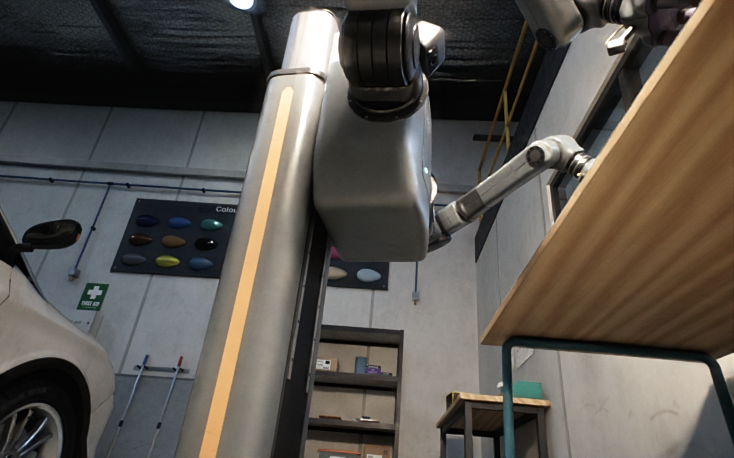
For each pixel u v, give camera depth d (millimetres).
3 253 1699
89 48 6238
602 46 2355
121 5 5677
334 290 5203
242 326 689
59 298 5182
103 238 5521
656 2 746
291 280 743
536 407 2740
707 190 691
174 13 5702
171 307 5124
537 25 876
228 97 6410
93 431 2285
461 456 4426
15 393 1747
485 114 6210
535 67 6153
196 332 4993
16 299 1701
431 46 1023
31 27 6025
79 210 5699
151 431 4546
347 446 4470
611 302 1060
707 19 466
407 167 765
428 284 5229
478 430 3716
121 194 5803
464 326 5004
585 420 2254
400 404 4199
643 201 725
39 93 6330
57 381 2066
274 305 707
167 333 4990
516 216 3730
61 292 5214
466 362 4828
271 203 786
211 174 5863
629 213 755
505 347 1284
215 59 6248
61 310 4959
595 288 1004
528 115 3566
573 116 2665
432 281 5246
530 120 3502
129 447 4484
